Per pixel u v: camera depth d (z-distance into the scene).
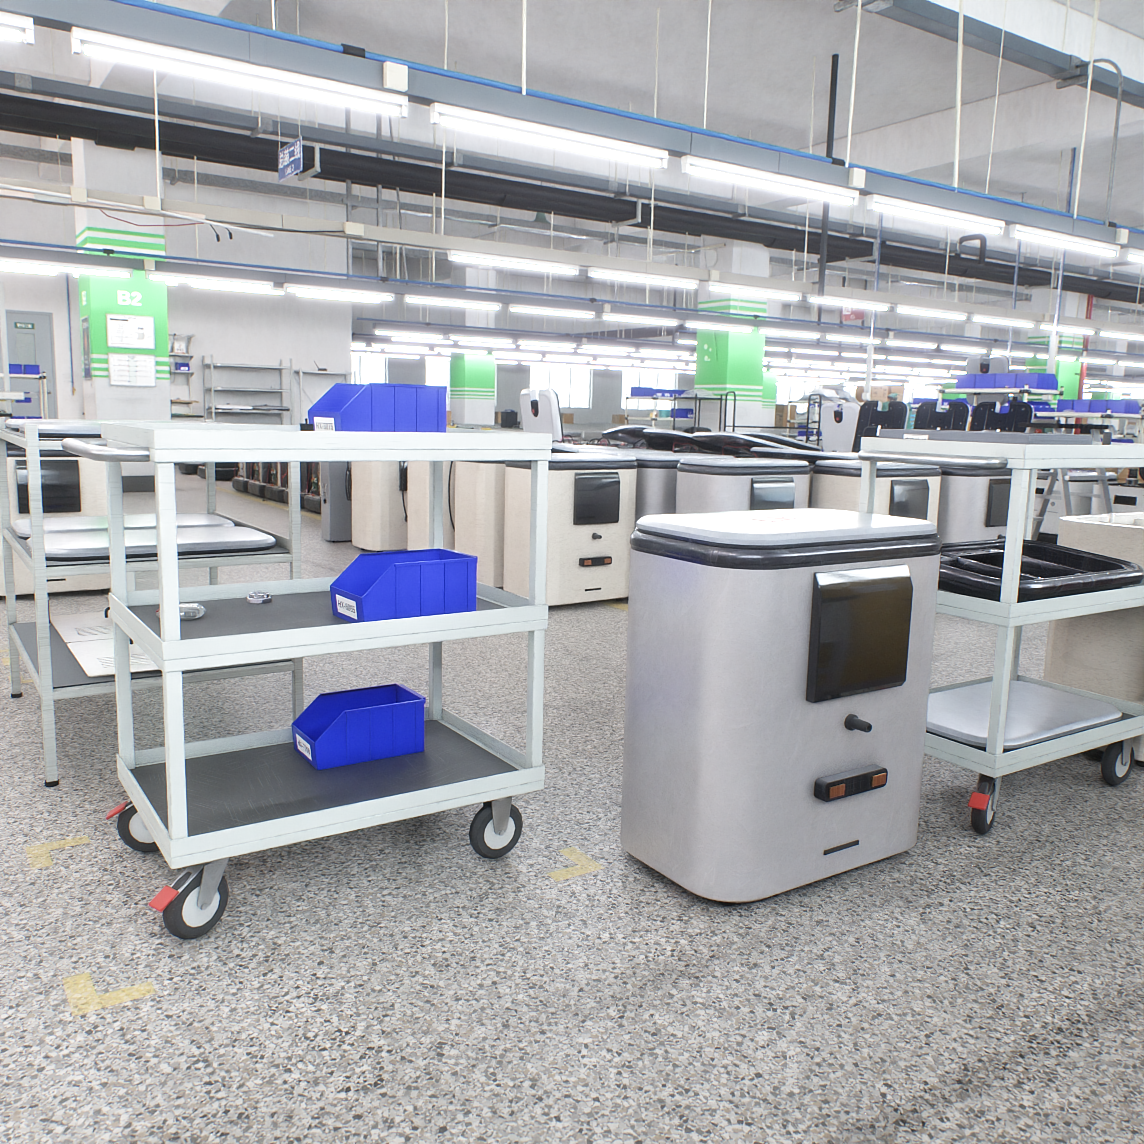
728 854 1.874
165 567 1.620
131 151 9.926
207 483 3.405
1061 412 8.896
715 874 1.887
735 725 1.835
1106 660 2.793
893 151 12.101
